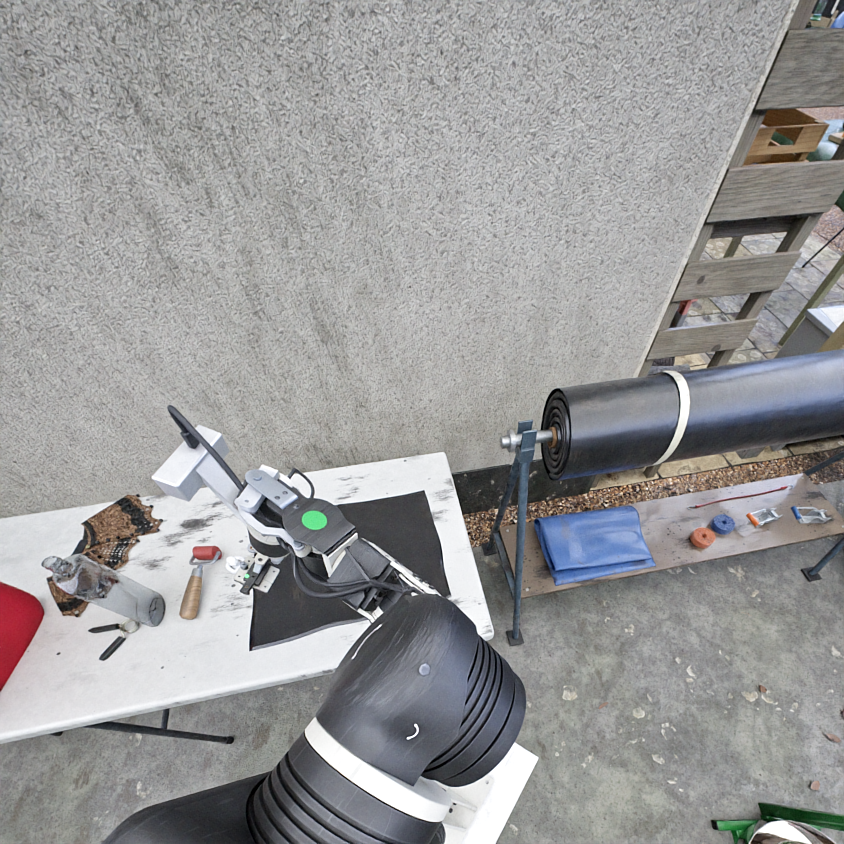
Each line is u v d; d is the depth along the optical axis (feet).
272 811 0.449
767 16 2.119
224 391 3.314
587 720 4.384
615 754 4.220
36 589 2.334
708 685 4.594
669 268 3.219
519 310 3.254
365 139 2.195
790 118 3.043
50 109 1.879
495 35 1.975
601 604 5.082
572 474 2.734
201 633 2.217
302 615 2.275
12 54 1.731
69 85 1.832
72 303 2.559
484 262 2.878
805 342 5.598
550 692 4.528
